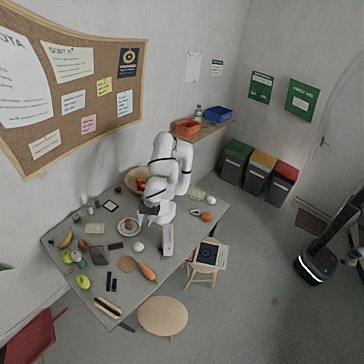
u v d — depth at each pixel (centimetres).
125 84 100.5
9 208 68.4
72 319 109.2
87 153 104.0
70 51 61.4
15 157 61.7
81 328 105.9
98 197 124.0
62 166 90.9
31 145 66.2
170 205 115.7
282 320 122.7
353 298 141.3
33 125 63.2
